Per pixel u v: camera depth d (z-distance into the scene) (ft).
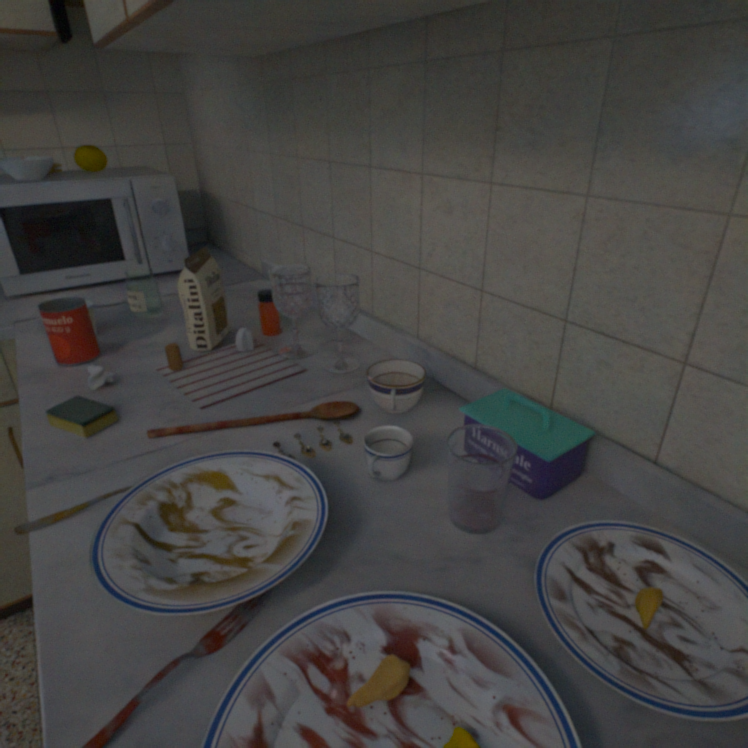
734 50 1.390
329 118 3.184
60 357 2.989
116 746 1.196
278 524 1.793
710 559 1.608
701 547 1.728
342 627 1.401
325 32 2.651
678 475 1.858
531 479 1.918
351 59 2.835
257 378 2.857
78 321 2.943
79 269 4.378
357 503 1.937
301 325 3.579
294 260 4.201
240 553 1.688
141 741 1.205
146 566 1.570
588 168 1.834
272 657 1.321
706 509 1.700
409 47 2.430
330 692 1.282
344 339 3.350
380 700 1.263
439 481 2.049
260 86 3.874
